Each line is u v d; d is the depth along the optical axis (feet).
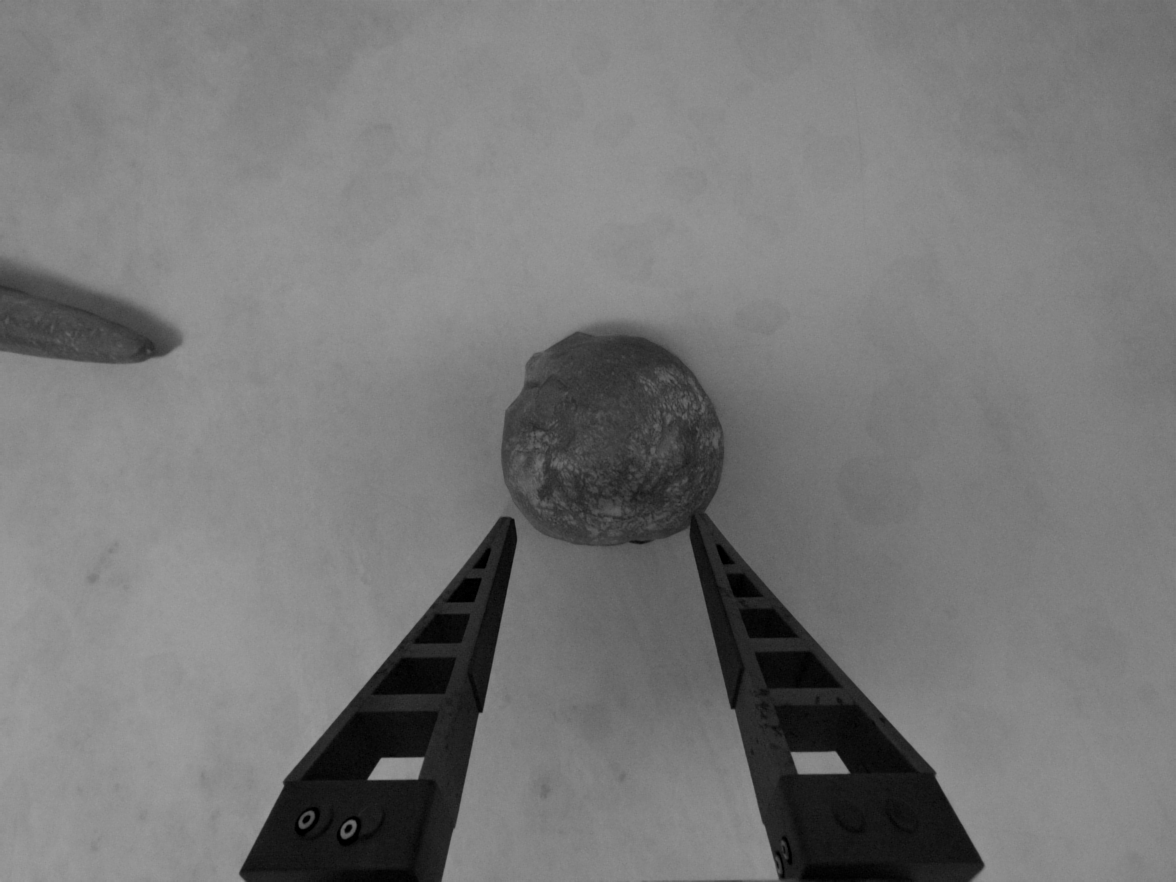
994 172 0.774
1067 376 0.733
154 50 0.856
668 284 0.773
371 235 0.801
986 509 0.716
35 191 0.834
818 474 0.731
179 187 0.824
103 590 0.751
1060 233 0.759
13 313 0.698
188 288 0.803
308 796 0.256
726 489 0.733
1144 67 0.784
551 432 0.582
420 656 0.337
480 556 0.435
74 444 0.780
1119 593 0.696
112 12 0.868
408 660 0.338
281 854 0.234
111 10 0.869
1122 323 0.739
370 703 0.305
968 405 0.734
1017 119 0.783
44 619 0.749
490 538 0.459
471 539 0.739
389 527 0.746
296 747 0.714
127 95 0.848
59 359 0.797
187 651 0.736
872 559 0.714
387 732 0.312
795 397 0.745
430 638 0.369
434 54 0.835
